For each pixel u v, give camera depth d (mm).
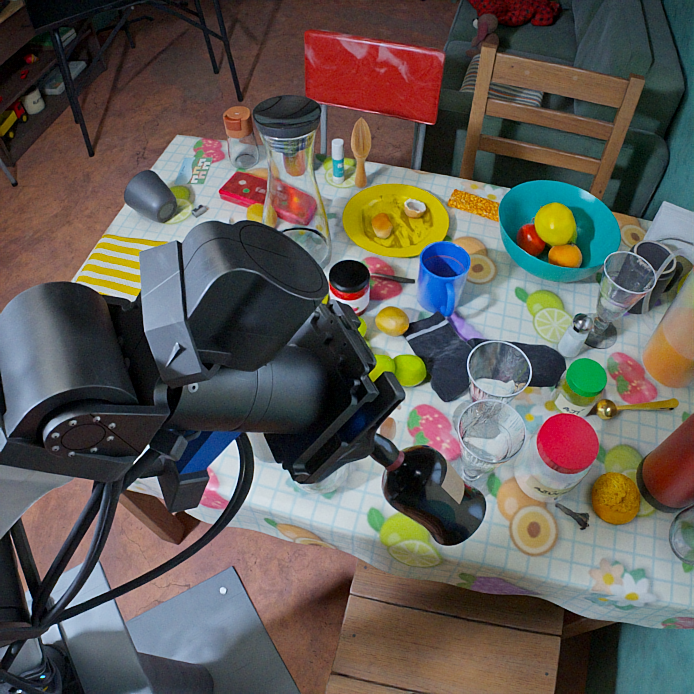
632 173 1564
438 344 905
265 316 259
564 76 1221
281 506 772
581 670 1293
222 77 2735
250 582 1431
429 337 912
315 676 1304
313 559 1465
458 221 1066
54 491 1560
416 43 2915
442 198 1102
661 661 952
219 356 267
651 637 1022
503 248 1029
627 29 1534
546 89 1259
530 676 909
